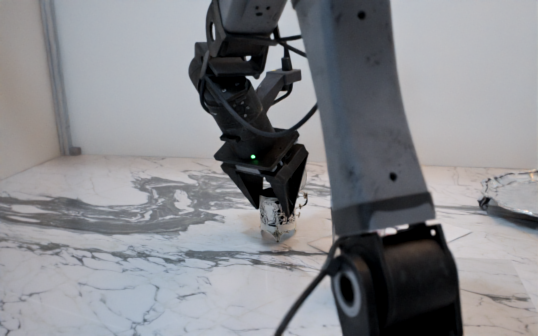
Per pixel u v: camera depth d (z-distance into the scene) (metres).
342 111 0.386
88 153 1.286
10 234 0.808
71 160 1.230
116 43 1.205
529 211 0.838
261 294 0.642
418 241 0.386
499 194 0.962
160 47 1.199
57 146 1.257
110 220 0.869
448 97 1.180
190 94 1.224
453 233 0.830
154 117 1.247
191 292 0.644
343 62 0.390
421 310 0.376
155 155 1.273
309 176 1.130
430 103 1.187
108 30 1.198
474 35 1.139
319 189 1.044
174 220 0.873
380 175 0.382
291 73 0.750
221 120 0.678
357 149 0.382
